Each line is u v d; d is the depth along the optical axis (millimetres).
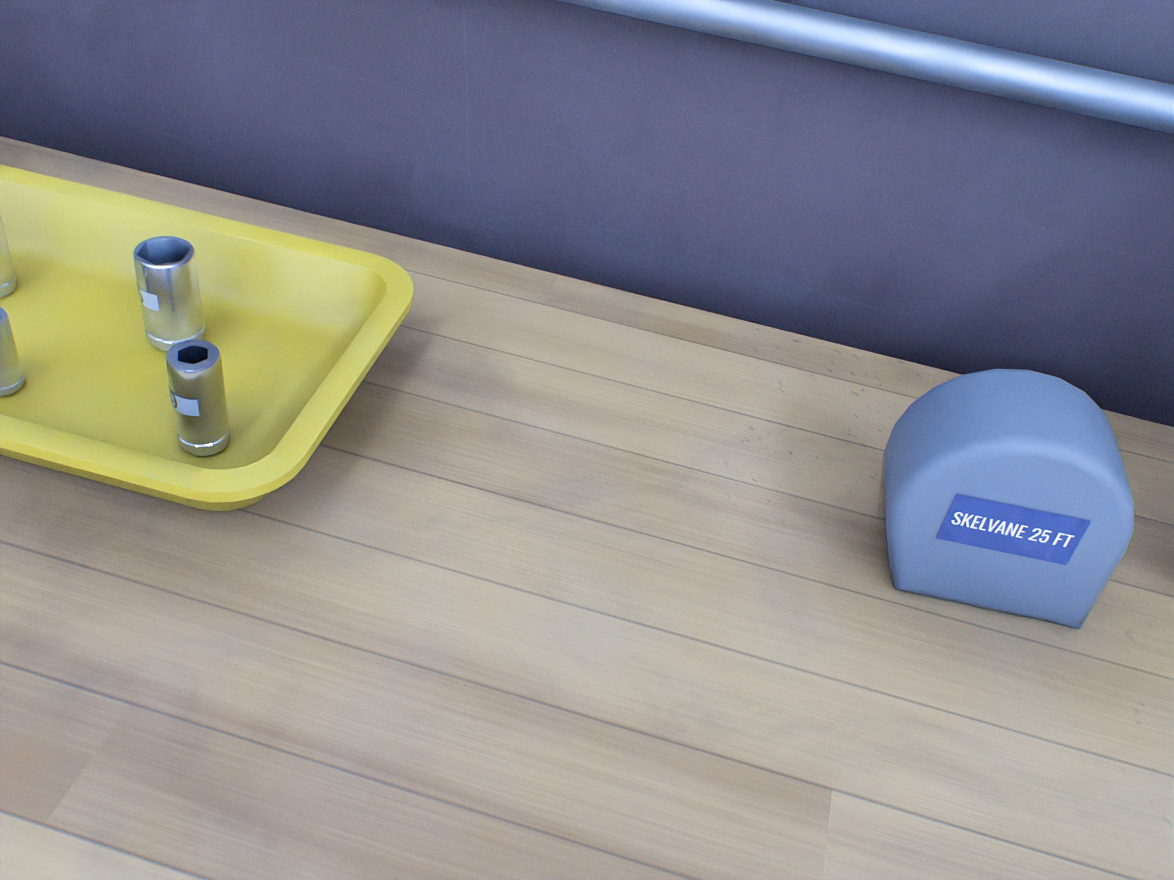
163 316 426
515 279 510
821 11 443
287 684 334
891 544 377
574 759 326
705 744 335
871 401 471
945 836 321
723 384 468
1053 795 335
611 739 332
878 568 398
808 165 495
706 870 305
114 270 470
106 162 546
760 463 433
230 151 570
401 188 557
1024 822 327
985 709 357
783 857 310
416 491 401
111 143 587
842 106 476
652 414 448
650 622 368
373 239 521
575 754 327
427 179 550
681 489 417
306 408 382
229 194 536
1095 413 364
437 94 521
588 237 546
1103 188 468
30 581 351
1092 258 487
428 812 308
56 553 361
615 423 442
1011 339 521
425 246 522
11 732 312
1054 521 356
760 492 421
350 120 541
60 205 467
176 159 582
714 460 432
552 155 525
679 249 537
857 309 532
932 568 378
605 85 497
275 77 538
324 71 529
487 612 363
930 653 371
